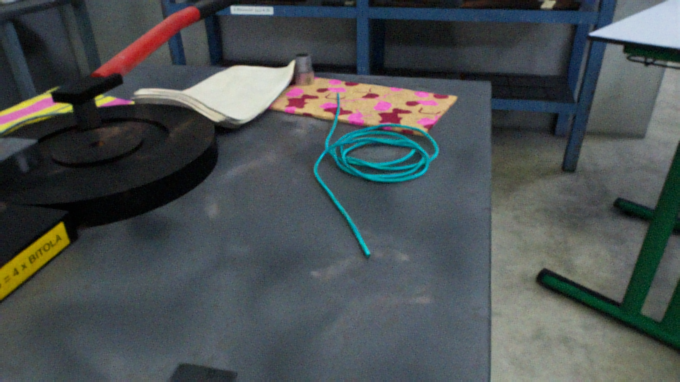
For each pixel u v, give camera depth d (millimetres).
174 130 588
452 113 688
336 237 443
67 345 343
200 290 388
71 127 611
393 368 318
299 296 379
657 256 1266
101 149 548
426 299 372
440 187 514
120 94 800
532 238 1778
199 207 494
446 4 2132
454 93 757
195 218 477
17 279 392
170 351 336
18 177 496
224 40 2805
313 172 551
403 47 2562
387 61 2620
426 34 2499
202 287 391
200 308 370
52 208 452
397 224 458
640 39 1108
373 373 315
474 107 705
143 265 417
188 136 571
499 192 2059
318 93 760
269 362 325
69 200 454
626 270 1612
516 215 1908
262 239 444
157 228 464
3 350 341
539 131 2573
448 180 526
